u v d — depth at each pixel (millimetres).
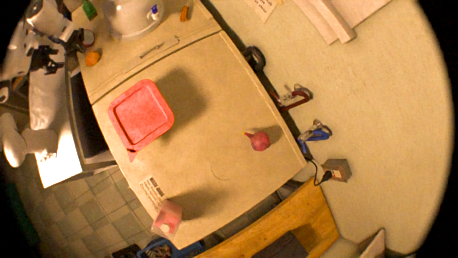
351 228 695
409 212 298
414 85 214
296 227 797
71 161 663
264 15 557
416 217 262
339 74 433
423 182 238
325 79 496
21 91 1073
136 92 568
